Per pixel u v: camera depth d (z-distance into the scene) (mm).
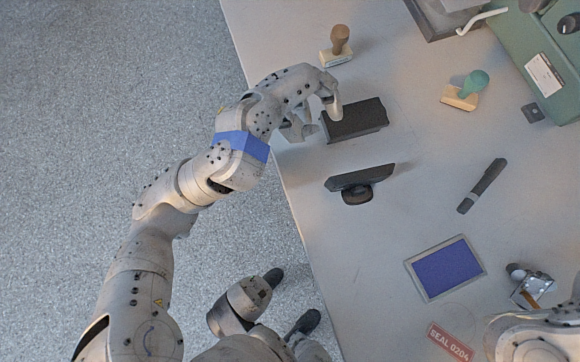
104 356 225
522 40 520
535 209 486
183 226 381
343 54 549
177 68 1632
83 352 250
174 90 1592
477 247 468
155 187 357
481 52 576
